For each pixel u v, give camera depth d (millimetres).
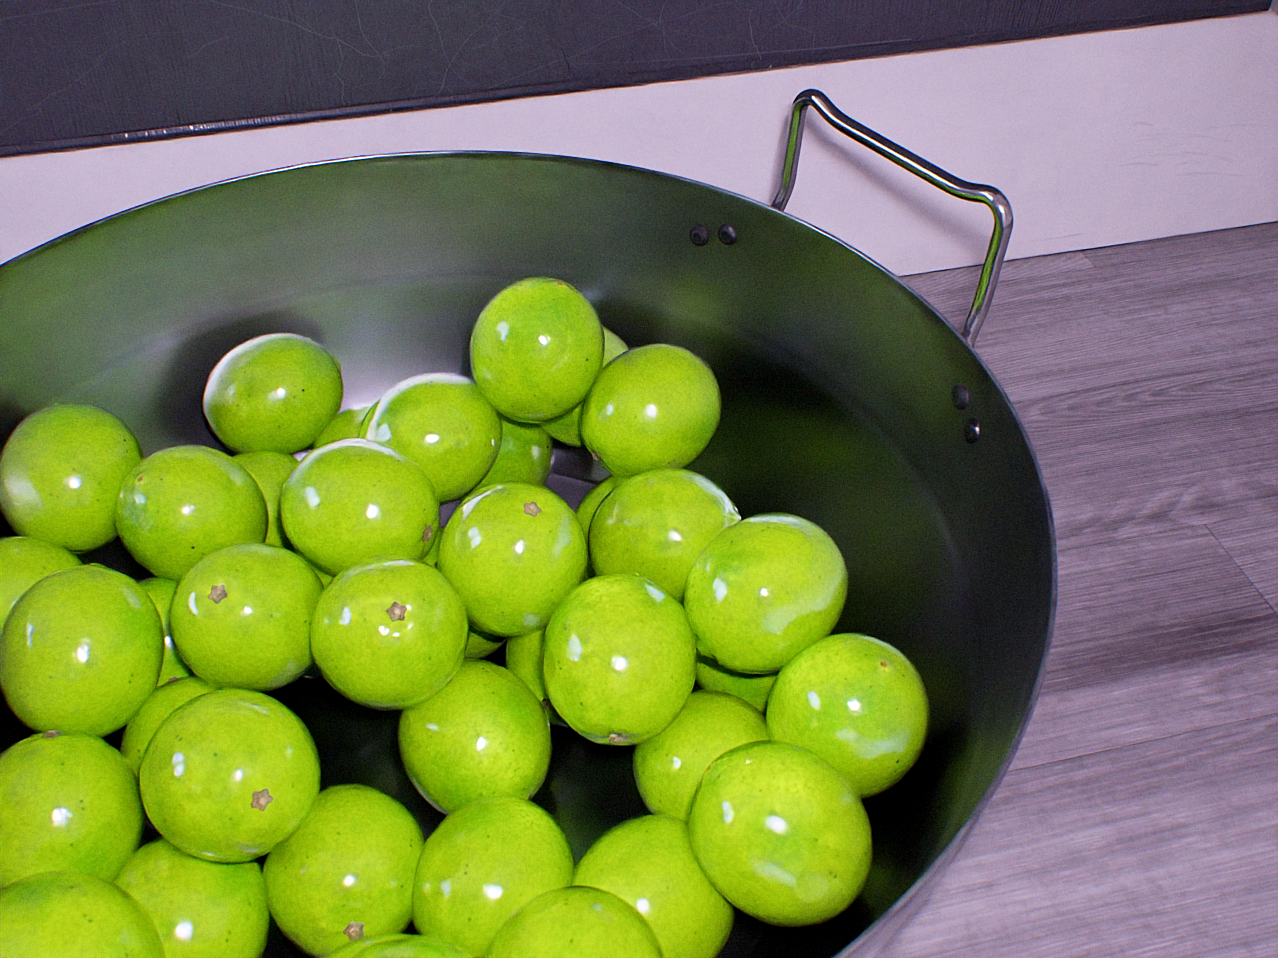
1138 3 586
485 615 426
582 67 543
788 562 408
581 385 480
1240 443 596
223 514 452
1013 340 656
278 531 502
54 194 554
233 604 408
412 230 555
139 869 380
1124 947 414
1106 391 625
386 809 400
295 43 507
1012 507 406
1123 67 641
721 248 525
